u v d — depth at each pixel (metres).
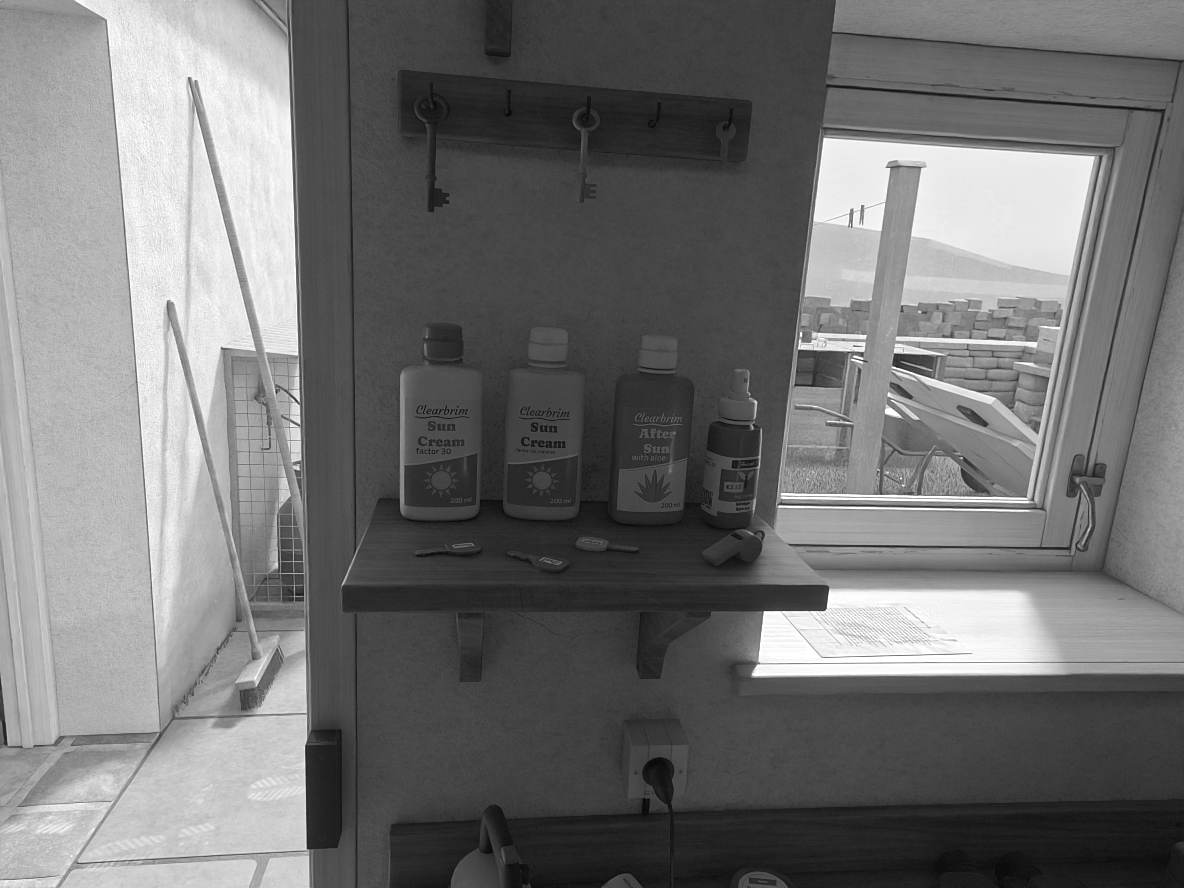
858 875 0.890
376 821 0.827
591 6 0.674
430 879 0.828
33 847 2.030
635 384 0.680
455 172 0.690
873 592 1.038
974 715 0.890
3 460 2.206
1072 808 0.917
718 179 0.720
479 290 0.716
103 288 2.183
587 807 0.856
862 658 0.863
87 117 2.085
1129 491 1.121
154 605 2.409
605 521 0.717
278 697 2.703
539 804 0.847
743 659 0.838
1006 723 0.898
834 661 0.853
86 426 2.260
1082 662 0.889
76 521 2.318
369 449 0.737
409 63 0.666
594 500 0.776
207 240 2.769
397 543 0.638
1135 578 1.108
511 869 0.675
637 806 0.863
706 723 0.850
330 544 0.753
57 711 2.435
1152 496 1.084
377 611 0.563
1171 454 1.057
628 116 0.679
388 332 0.714
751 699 0.850
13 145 2.079
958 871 0.851
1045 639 0.937
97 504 2.314
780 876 0.815
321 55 0.657
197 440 2.715
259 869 1.986
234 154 3.038
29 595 2.305
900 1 0.827
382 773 0.815
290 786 2.278
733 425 0.700
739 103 0.688
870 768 0.890
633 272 0.729
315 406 0.722
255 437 3.400
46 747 2.408
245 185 3.176
